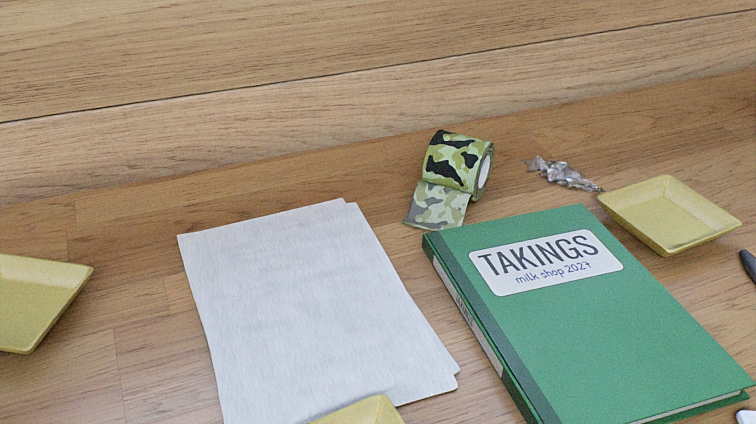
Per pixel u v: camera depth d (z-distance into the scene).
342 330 0.493
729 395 0.452
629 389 0.441
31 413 0.435
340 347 0.480
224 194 0.632
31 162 0.619
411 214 0.611
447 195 0.602
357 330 0.494
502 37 0.735
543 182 0.659
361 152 0.697
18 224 0.590
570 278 0.525
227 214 0.607
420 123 0.757
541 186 0.653
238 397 0.444
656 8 0.794
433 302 0.522
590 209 0.625
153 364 0.469
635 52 0.820
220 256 0.557
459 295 0.509
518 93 0.787
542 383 0.443
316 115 0.702
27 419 0.431
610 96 0.809
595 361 0.459
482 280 0.521
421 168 0.675
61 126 0.611
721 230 0.590
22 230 0.583
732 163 0.693
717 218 0.595
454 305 0.520
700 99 0.806
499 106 0.787
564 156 0.698
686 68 0.868
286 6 0.626
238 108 0.665
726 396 0.452
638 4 0.781
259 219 0.600
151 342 0.485
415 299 0.524
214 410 0.439
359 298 0.520
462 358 0.478
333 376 0.460
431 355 0.476
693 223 0.602
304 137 0.711
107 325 0.497
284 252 0.563
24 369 0.463
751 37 0.881
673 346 0.471
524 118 0.762
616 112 0.777
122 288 0.528
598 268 0.535
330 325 0.497
